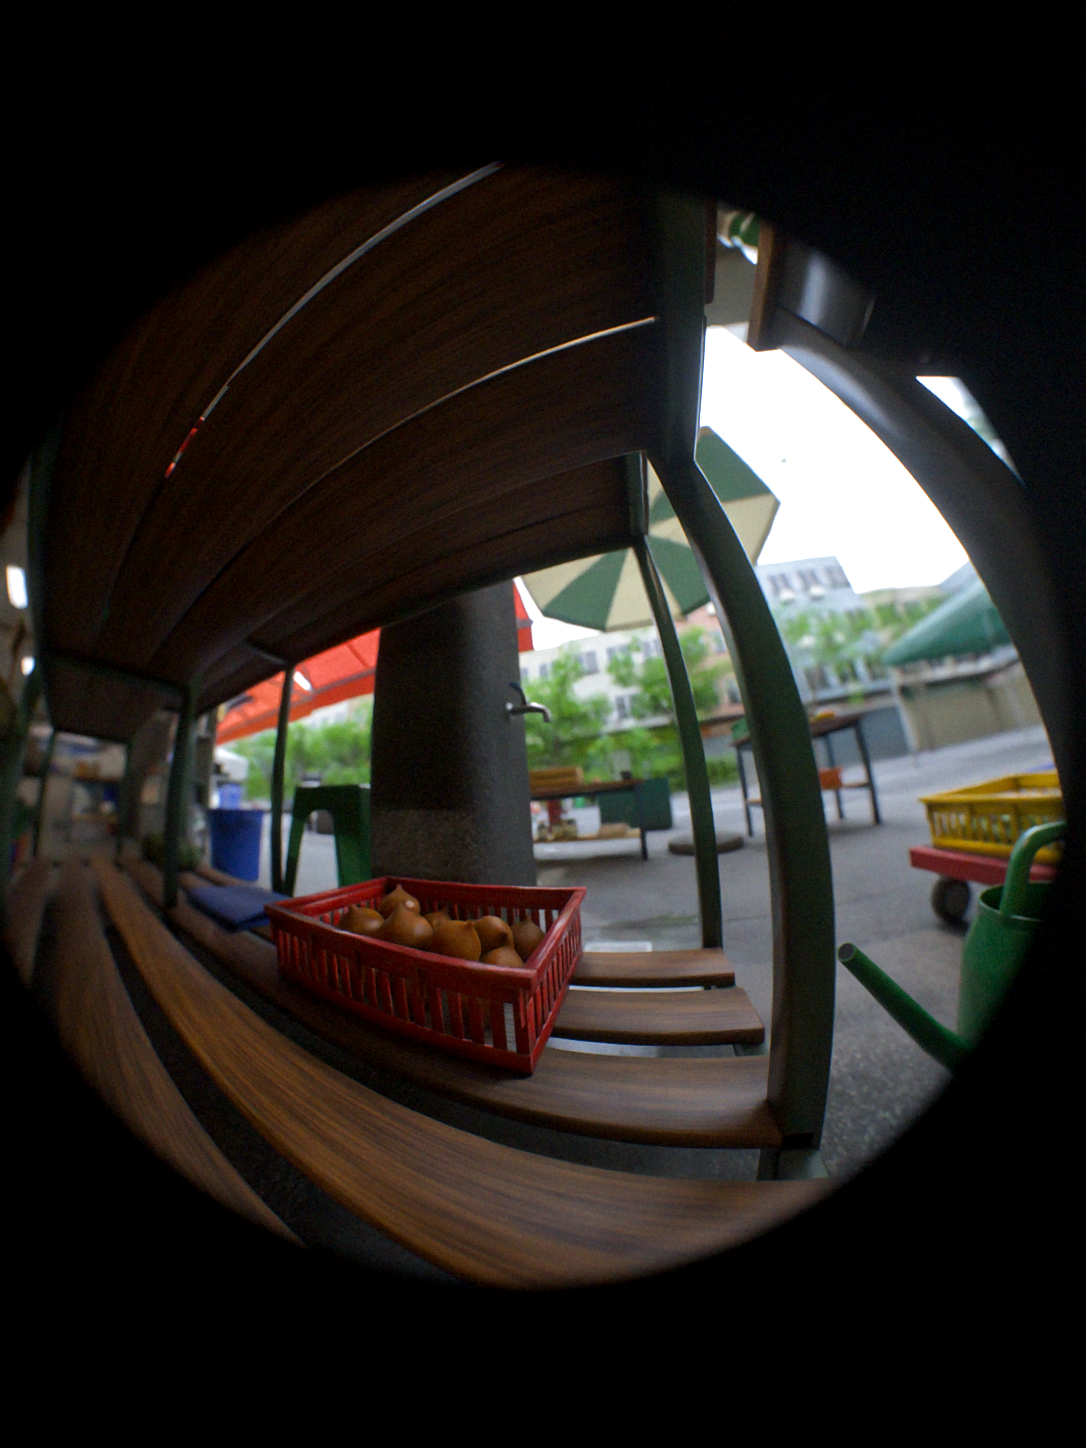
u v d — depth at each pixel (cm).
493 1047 19.9
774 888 15.1
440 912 46.3
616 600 286.1
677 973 30.5
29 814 47.5
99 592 24.6
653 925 73.5
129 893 46.4
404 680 73.4
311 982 28.3
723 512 19.0
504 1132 20.8
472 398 17.8
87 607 25.9
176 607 32.5
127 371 8.4
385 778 69.4
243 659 84.5
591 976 33.6
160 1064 12.2
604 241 8.2
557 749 1346.9
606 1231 6.5
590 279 10.2
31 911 24.2
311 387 14.6
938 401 6.9
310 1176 8.7
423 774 65.6
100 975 18.8
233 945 36.1
